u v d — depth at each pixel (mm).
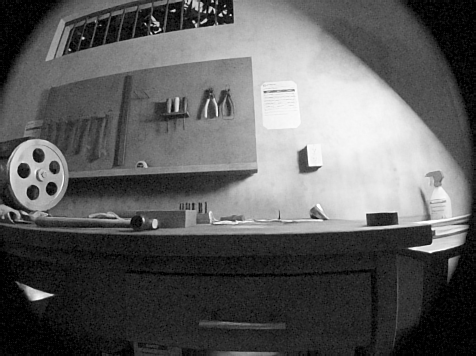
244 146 1155
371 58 1202
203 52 1336
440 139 1064
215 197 1151
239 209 1124
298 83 1222
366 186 1071
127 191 1215
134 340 396
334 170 1106
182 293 405
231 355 988
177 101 1210
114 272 1134
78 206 1235
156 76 1306
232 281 400
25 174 783
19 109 1463
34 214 592
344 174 1096
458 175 1013
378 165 1083
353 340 352
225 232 382
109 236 394
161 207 1174
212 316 374
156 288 412
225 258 411
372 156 1096
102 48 1454
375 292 371
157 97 1276
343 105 1166
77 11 1600
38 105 1435
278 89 1227
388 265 371
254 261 404
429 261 479
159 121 1242
